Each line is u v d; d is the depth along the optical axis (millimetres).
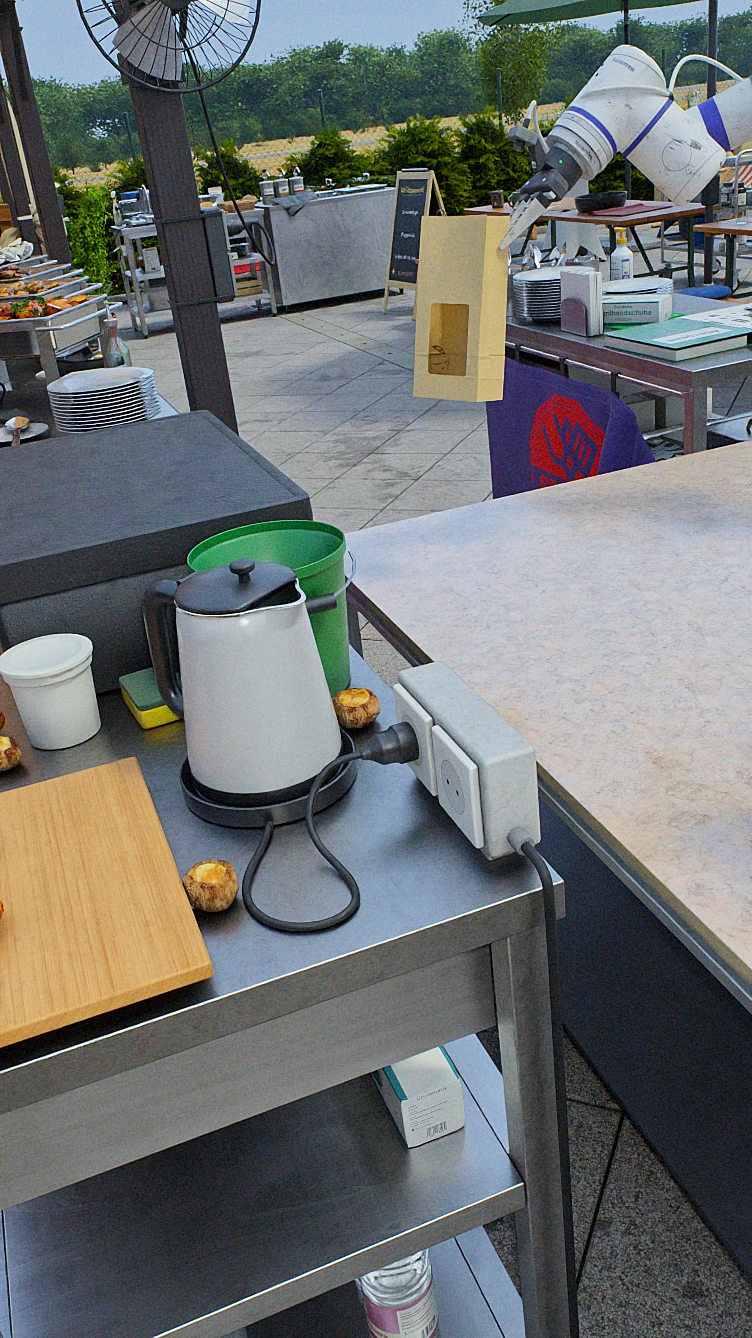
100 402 2586
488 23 10630
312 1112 1222
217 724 1059
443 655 1657
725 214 12894
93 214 8248
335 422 6150
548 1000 1024
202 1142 1203
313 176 12451
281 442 5894
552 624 1711
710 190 6198
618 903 1913
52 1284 1073
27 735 1285
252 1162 1172
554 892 960
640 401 3483
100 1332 1024
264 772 1070
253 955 916
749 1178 1413
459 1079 1154
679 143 1678
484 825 968
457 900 950
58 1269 1086
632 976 1753
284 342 8589
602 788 1297
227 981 892
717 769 1305
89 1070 859
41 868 1013
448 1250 1476
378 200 9715
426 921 930
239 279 9974
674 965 1765
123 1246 1101
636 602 1749
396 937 917
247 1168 1166
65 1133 973
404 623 1776
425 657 1678
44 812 1098
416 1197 1113
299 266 9691
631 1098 1543
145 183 11970
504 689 1540
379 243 9858
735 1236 1345
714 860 1155
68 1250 1104
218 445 1666
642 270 9818
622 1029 1657
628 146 1703
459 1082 1154
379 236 9835
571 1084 1876
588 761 1352
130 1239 1107
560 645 1643
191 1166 1177
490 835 965
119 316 10919
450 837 1033
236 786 1078
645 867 1161
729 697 1452
